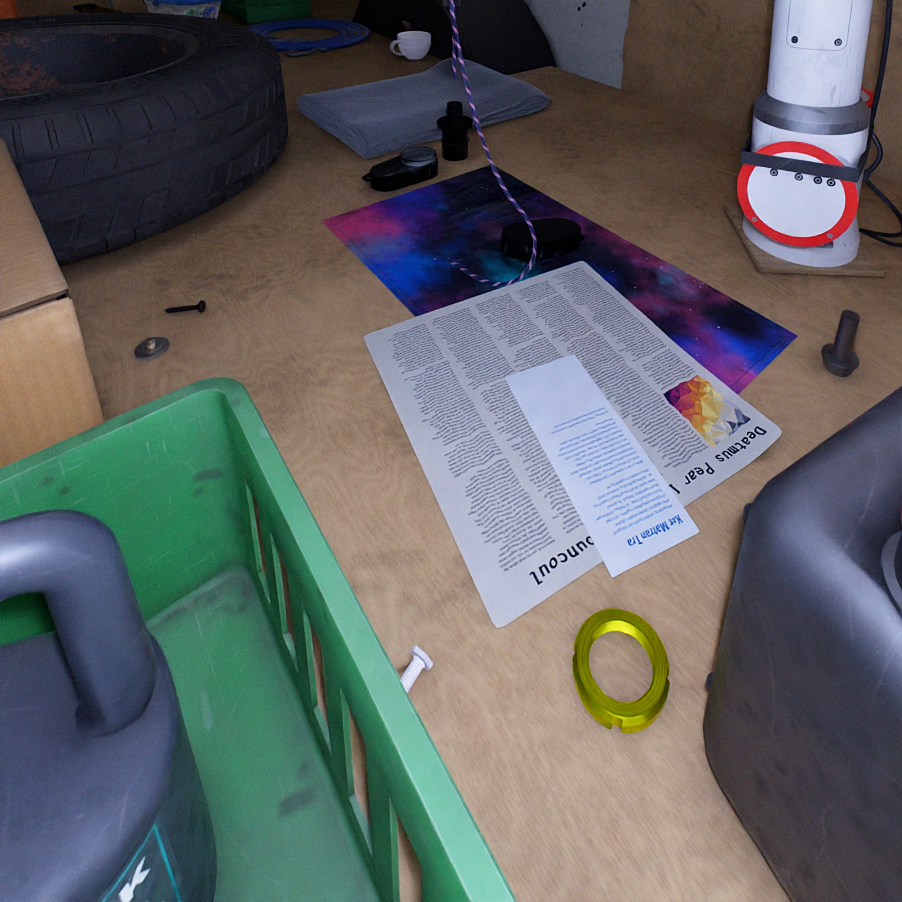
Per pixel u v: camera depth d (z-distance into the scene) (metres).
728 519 0.456
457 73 1.369
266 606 0.378
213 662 0.358
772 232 0.639
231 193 0.833
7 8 1.493
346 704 0.268
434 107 1.169
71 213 0.677
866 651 0.219
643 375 0.587
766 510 0.262
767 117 0.623
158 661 0.259
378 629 0.380
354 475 0.479
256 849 0.290
